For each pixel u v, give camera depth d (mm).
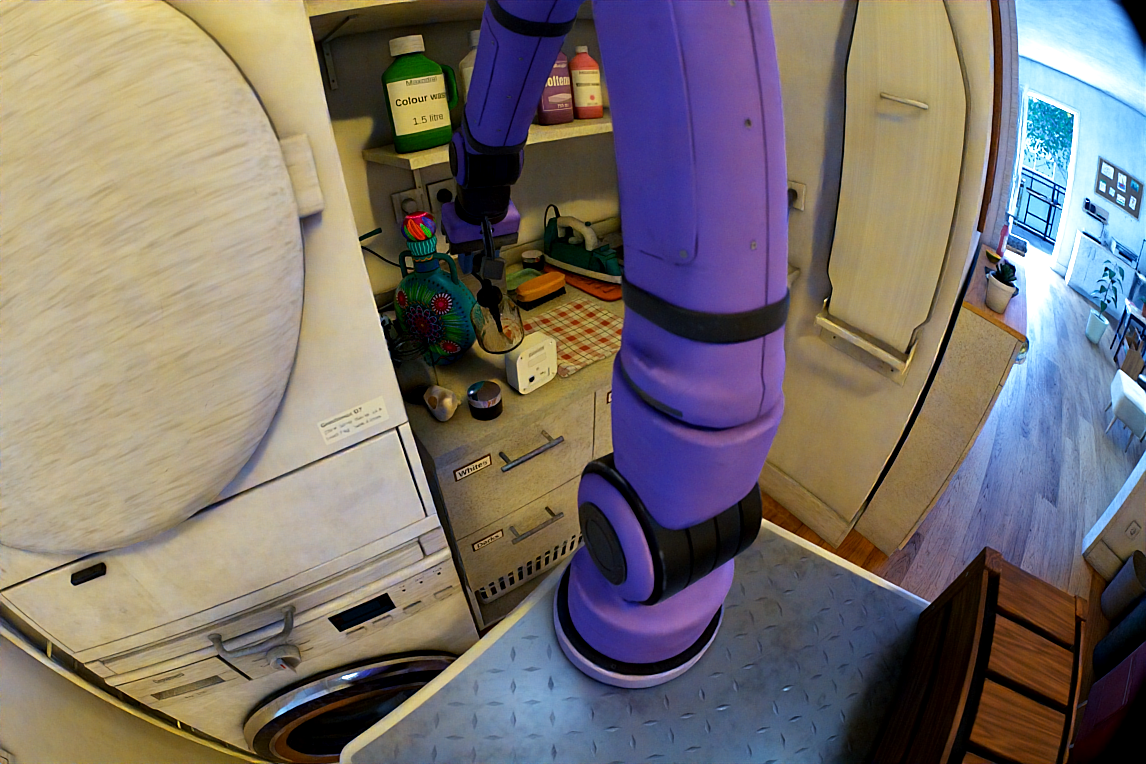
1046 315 1852
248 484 432
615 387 285
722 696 349
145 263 259
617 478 311
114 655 443
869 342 996
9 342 221
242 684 582
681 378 223
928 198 647
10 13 127
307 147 306
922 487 986
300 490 467
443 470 833
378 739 376
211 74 231
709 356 209
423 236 850
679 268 202
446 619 729
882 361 969
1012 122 662
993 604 192
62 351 248
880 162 732
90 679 493
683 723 338
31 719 317
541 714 382
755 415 219
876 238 828
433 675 729
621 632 343
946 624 250
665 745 324
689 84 155
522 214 1339
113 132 210
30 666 386
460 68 853
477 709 397
